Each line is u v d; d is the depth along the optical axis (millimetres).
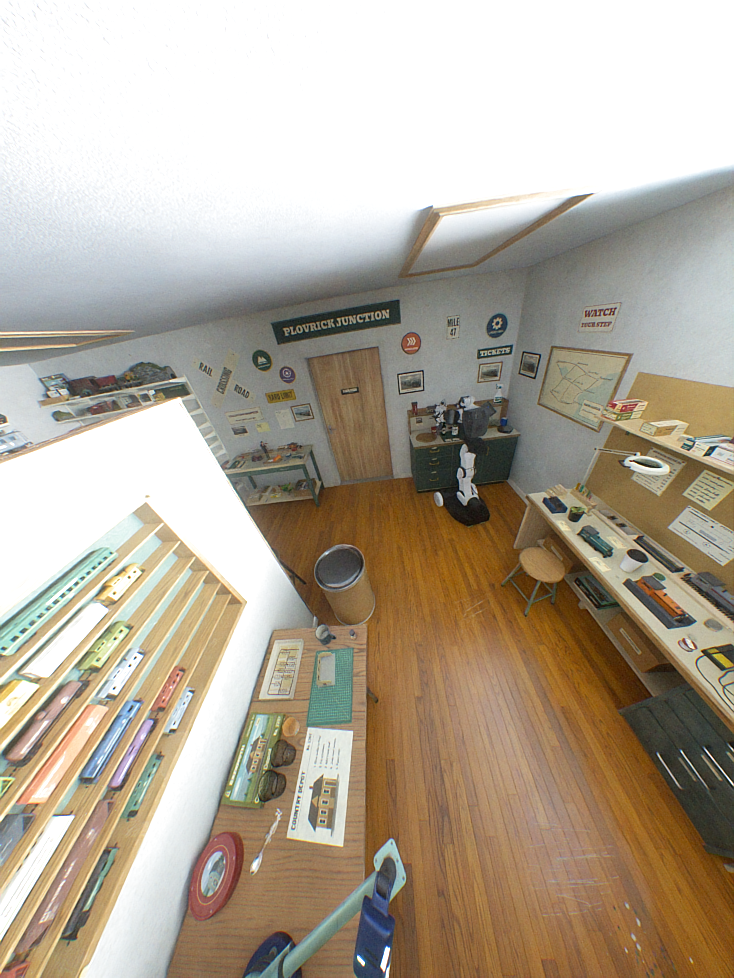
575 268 1762
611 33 336
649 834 974
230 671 985
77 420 3126
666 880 883
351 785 814
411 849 1041
